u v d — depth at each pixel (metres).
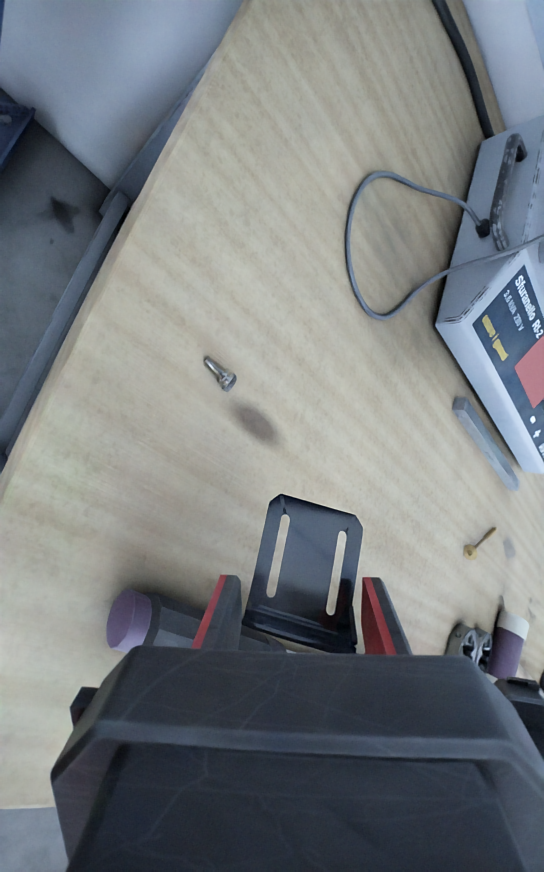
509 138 0.360
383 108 0.328
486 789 0.071
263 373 0.259
